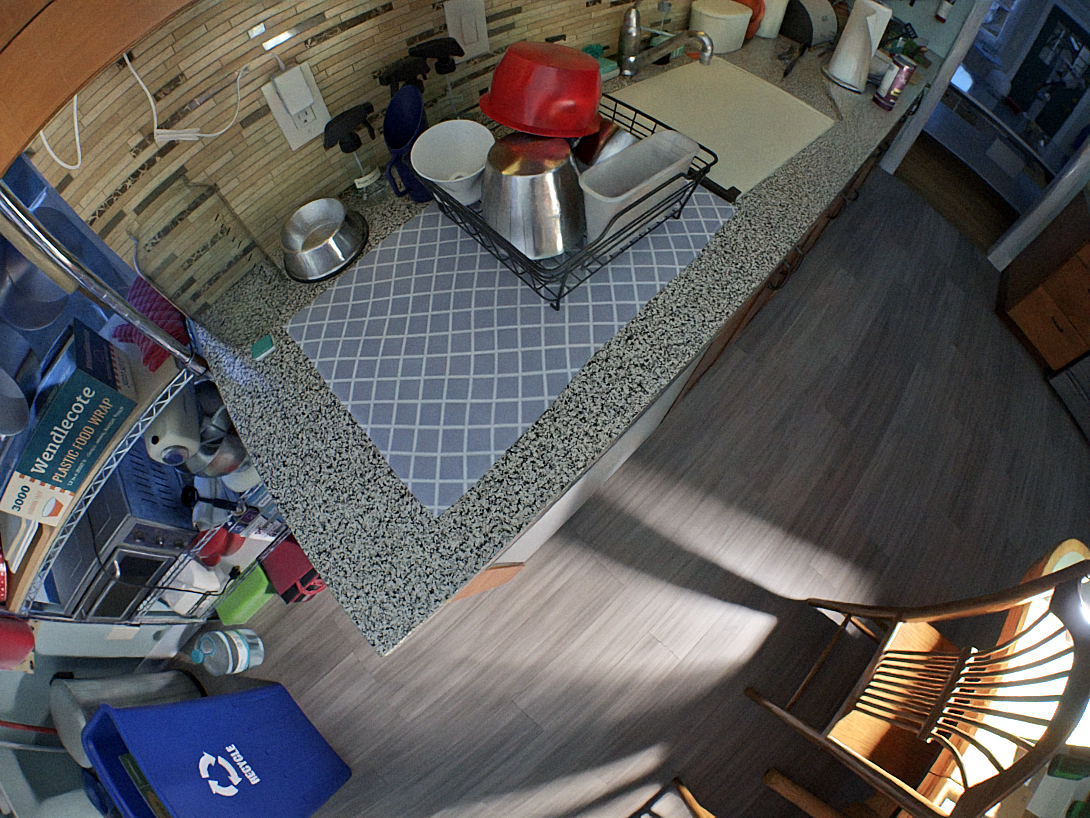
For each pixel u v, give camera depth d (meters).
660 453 1.412
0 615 0.251
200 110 0.355
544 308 0.553
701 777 0.968
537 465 0.474
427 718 1.051
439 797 0.932
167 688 0.831
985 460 1.372
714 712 1.064
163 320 0.529
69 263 0.283
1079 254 1.018
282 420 0.490
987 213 2.111
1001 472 1.345
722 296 0.569
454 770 0.980
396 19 0.470
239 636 1.017
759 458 1.403
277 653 1.096
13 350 0.262
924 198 2.073
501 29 0.612
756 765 0.972
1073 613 0.275
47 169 0.208
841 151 0.744
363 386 0.505
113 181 0.307
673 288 0.572
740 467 1.391
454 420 0.491
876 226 1.909
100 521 0.555
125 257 0.385
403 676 1.105
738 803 0.913
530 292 0.563
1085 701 0.155
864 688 0.705
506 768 0.991
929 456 1.390
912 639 0.741
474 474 0.463
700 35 0.658
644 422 0.855
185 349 0.532
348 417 0.494
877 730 0.653
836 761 0.942
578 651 1.157
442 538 0.439
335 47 0.440
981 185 2.271
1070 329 1.242
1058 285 1.208
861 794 0.862
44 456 0.345
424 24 0.509
